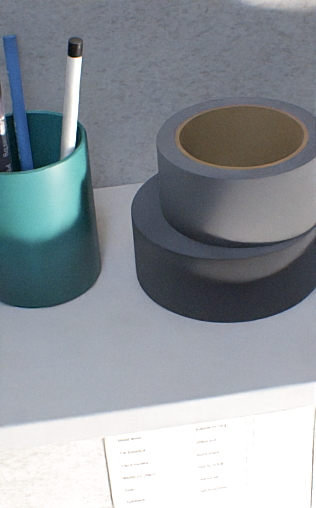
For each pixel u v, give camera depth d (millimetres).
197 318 678
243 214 642
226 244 656
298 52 777
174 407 622
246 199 636
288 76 787
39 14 731
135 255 706
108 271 726
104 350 661
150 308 692
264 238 653
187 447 983
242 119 706
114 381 638
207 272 655
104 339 669
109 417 618
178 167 644
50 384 638
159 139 671
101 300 701
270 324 672
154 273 680
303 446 1008
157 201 703
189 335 668
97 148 797
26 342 671
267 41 769
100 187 816
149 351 658
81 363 652
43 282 685
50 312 694
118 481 995
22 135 699
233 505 1039
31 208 653
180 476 1004
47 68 755
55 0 727
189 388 629
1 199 650
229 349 655
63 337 673
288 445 1004
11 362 656
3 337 676
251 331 668
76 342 668
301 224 660
